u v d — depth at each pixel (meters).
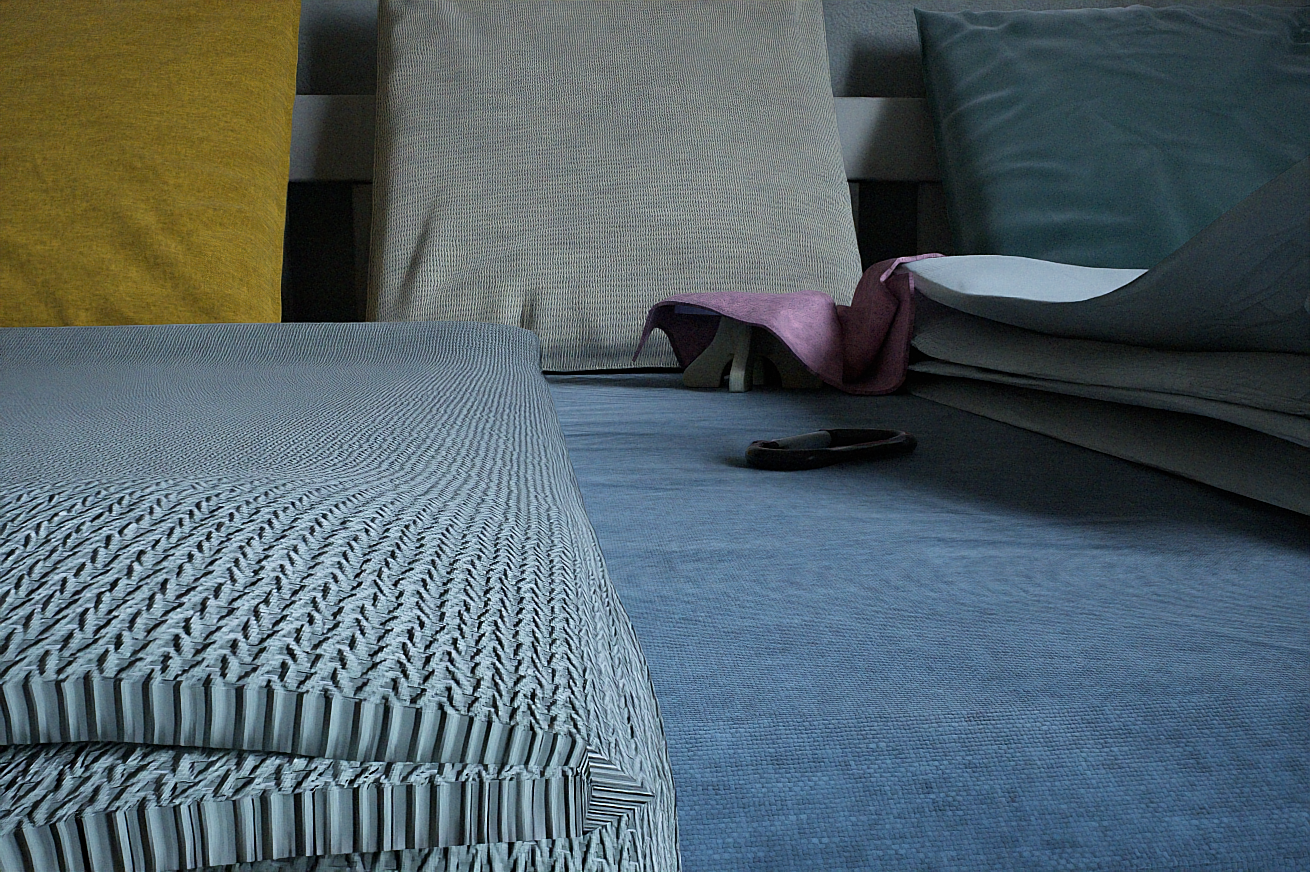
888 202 1.119
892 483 0.348
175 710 0.096
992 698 0.176
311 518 0.147
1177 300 0.359
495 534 0.167
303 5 1.047
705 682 0.184
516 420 0.397
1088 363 0.427
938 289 0.601
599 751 0.101
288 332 0.740
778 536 0.282
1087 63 0.943
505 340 0.744
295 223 1.072
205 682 0.097
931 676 0.186
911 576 0.245
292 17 0.953
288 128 0.919
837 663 0.193
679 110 0.881
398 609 0.121
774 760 0.162
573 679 0.115
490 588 0.136
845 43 1.096
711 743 0.164
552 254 0.837
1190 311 0.363
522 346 0.742
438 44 0.903
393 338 0.738
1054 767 0.162
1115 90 0.920
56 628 0.104
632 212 0.845
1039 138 0.899
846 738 0.166
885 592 0.234
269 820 0.092
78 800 0.091
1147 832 0.151
